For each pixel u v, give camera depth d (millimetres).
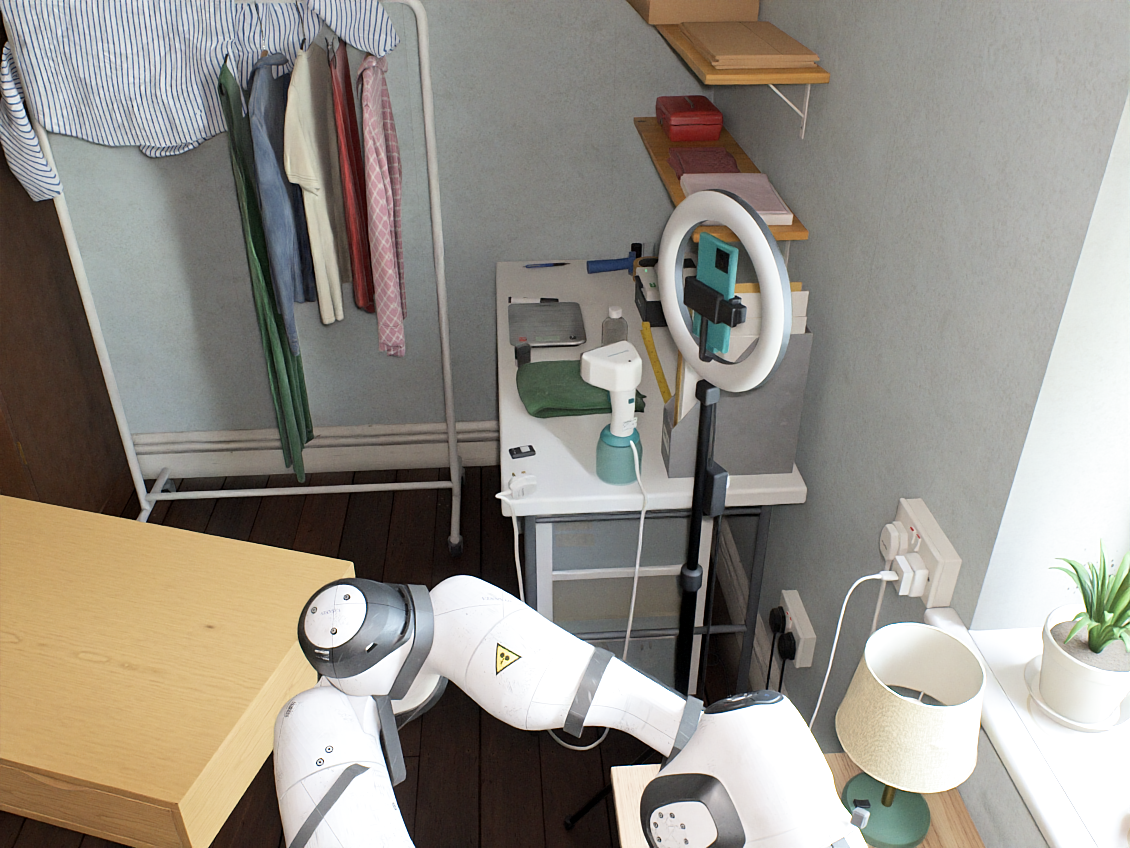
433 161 2394
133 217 2738
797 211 1974
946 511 1351
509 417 2102
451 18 2531
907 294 1454
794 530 2078
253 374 3026
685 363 1789
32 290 2517
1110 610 1123
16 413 2411
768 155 2170
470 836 2057
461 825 2080
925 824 1225
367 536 2927
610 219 2853
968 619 1298
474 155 2723
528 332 2407
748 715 807
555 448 1998
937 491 1377
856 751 1144
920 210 1399
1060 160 1047
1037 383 1108
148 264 2814
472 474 3209
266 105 2181
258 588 1597
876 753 1119
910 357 1452
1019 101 1124
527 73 2619
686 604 1582
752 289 1764
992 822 1252
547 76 2627
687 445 1869
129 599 1573
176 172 2683
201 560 1657
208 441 3127
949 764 1101
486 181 2764
